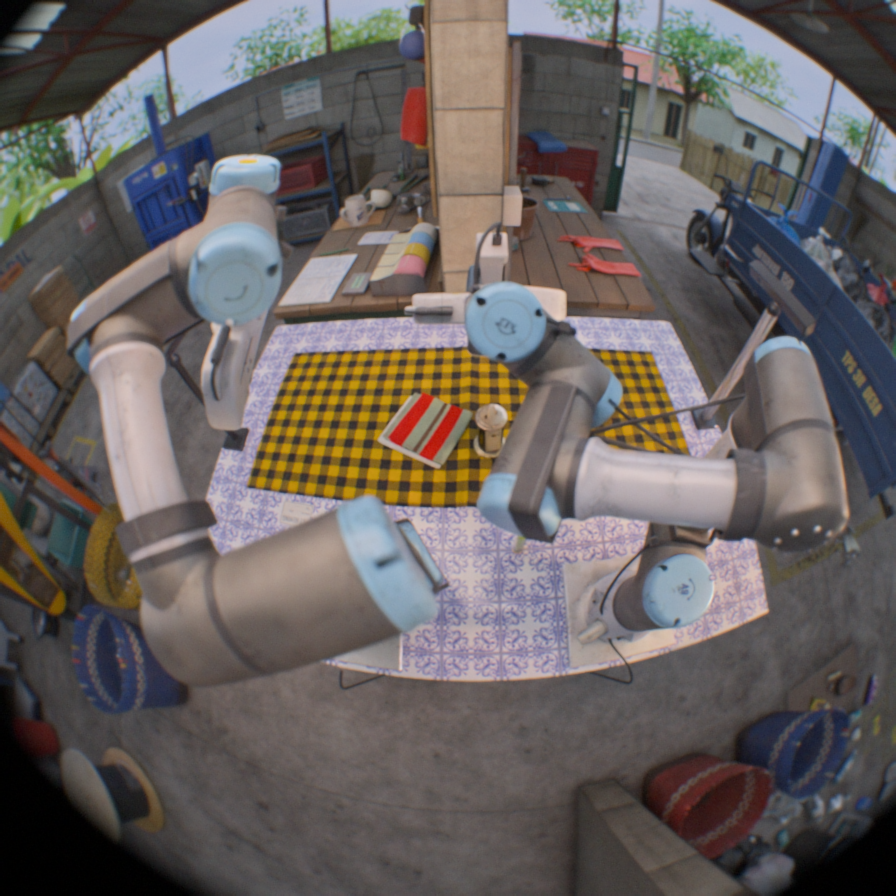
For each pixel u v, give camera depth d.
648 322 0.909
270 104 2.149
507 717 0.863
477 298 0.279
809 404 0.170
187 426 1.680
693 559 0.309
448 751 0.749
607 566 0.494
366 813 0.475
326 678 0.921
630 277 1.234
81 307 0.108
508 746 0.769
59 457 0.957
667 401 0.728
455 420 0.685
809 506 0.129
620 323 0.901
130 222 2.619
